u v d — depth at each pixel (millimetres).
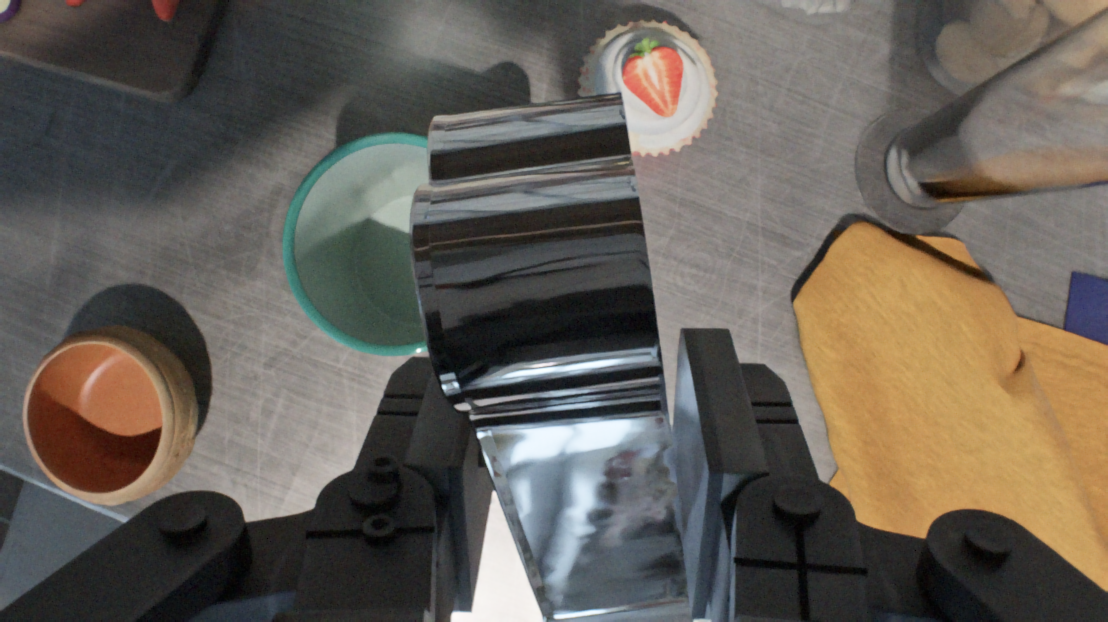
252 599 80
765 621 65
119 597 73
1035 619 69
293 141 451
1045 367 462
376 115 453
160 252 448
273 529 89
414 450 96
